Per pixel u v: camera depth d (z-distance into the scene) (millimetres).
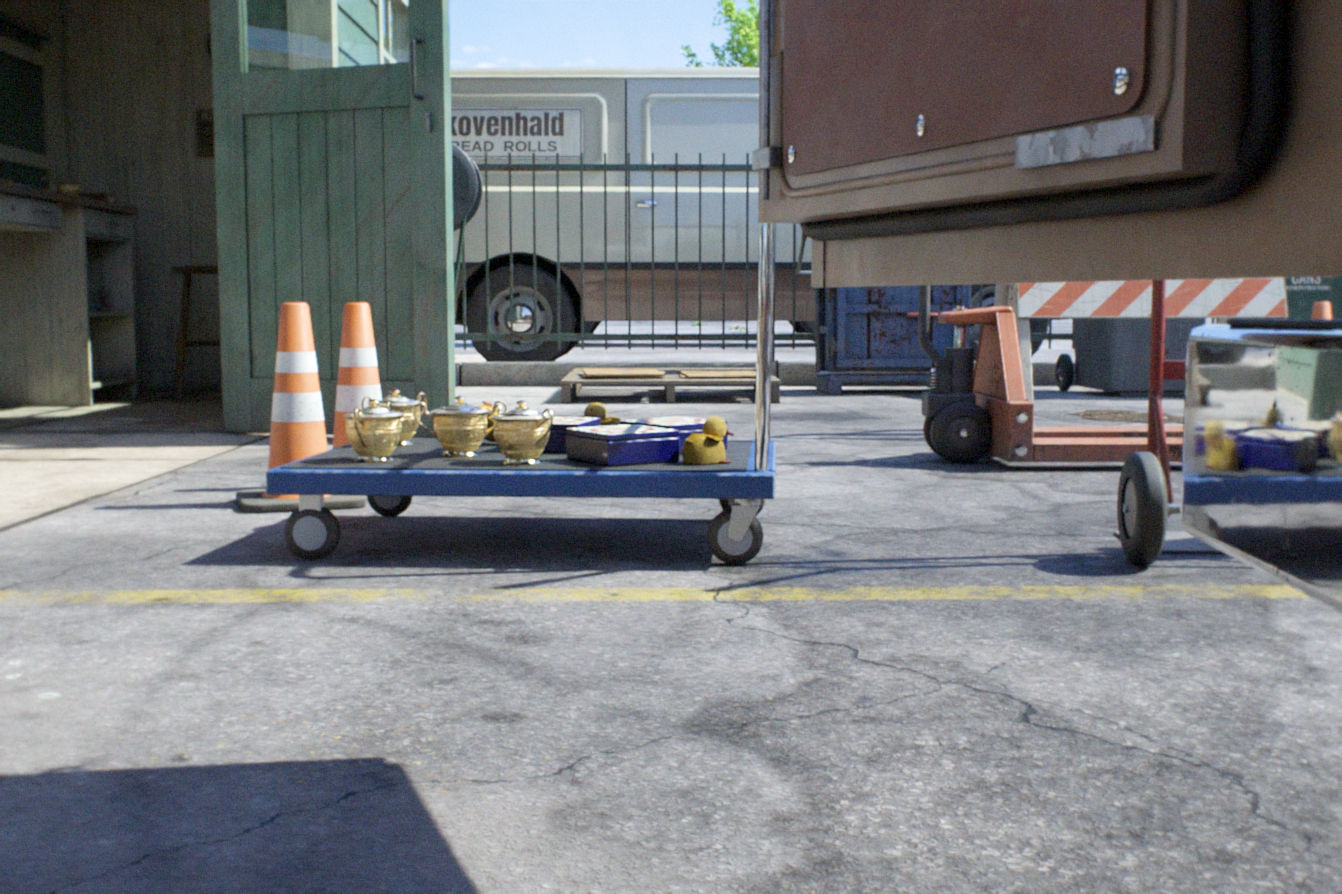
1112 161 936
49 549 2698
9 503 3323
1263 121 872
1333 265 850
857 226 1349
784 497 3413
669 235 9374
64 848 1219
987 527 2956
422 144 4684
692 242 9380
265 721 1588
